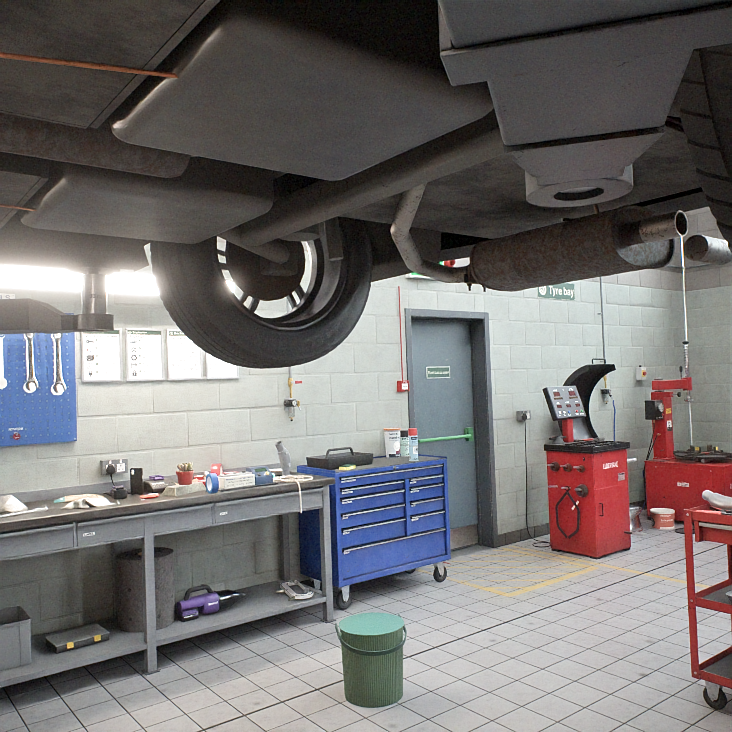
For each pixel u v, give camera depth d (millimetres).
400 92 821
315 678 3522
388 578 5291
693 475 6726
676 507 6865
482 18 296
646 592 4723
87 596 4026
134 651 3617
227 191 1293
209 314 1882
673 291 8227
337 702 3246
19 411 3823
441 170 1222
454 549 6050
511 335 6411
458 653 3779
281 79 772
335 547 4533
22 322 1666
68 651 3582
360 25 756
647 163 1480
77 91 807
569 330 6953
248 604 4258
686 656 3629
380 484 4752
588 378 6682
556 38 310
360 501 4671
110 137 1012
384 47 776
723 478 6504
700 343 8234
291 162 1057
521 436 6430
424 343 5946
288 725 3041
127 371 4216
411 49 801
